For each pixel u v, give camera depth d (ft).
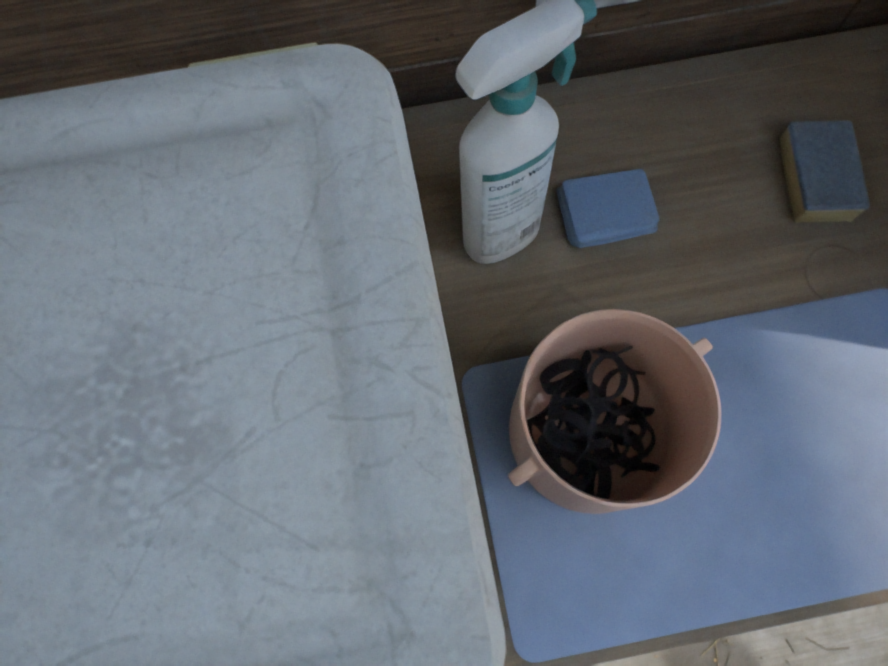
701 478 2.086
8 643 0.895
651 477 2.018
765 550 2.021
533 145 1.724
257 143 1.117
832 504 2.057
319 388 0.992
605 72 2.615
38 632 0.898
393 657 0.883
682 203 2.377
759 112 2.483
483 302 2.278
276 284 1.042
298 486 0.950
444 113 2.503
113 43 2.016
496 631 0.921
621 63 2.581
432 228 2.363
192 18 1.984
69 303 1.038
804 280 2.284
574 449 1.900
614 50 2.500
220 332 1.020
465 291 2.291
